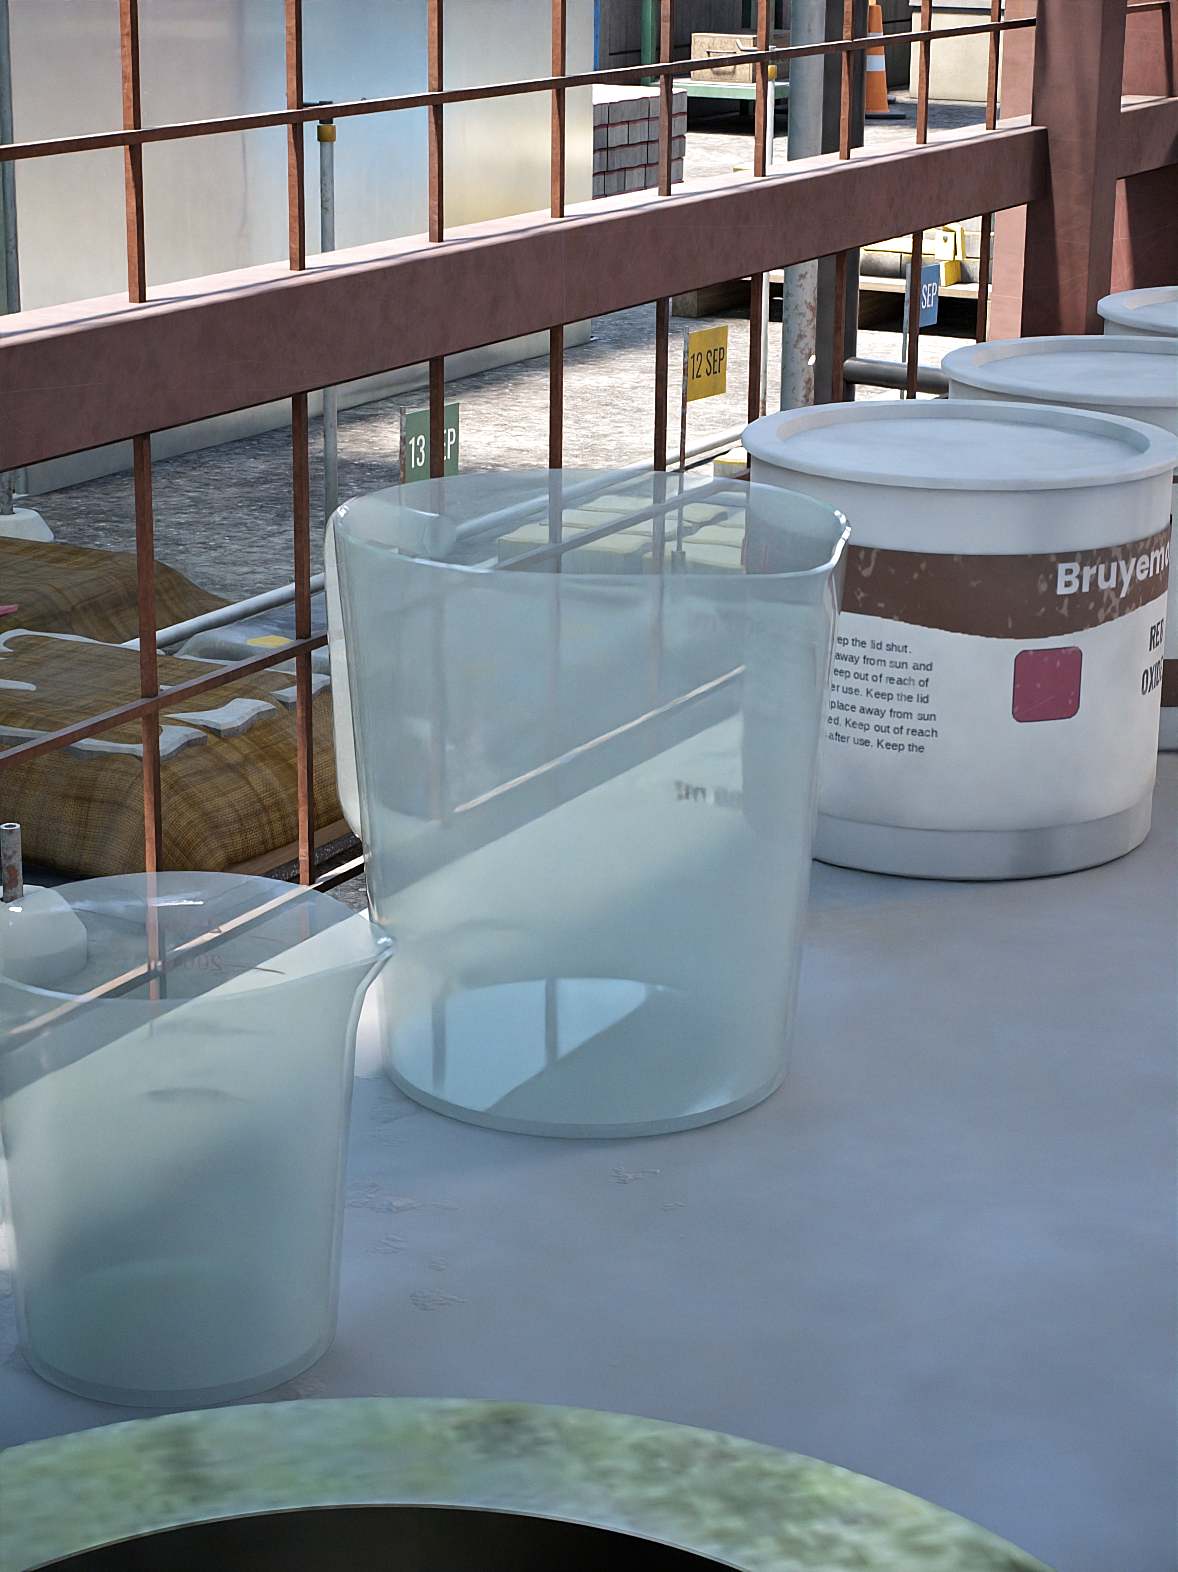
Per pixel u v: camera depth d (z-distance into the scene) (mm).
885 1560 351
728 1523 358
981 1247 674
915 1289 654
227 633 4344
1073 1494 574
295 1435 377
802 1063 774
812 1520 359
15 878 3301
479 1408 384
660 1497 364
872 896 896
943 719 894
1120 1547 556
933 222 1248
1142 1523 564
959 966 841
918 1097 754
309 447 6127
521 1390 610
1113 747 912
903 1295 651
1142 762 928
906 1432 596
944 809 901
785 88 12489
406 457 3884
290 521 5471
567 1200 695
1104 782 913
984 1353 627
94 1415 599
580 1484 366
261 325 846
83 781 3452
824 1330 636
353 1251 669
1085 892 901
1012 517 878
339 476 5855
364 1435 377
